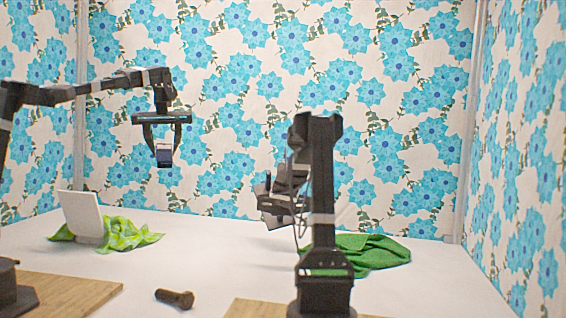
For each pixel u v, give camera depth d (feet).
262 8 5.817
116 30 6.106
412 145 5.703
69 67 5.988
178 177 6.159
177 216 6.029
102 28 6.131
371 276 4.350
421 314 3.601
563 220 3.066
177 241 4.986
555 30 3.448
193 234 5.284
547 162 3.390
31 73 5.297
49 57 5.583
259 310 3.342
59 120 5.877
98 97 6.220
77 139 6.233
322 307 2.718
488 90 5.042
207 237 5.207
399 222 5.805
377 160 5.778
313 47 5.770
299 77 5.825
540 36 3.724
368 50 5.681
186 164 6.128
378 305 3.711
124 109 6.183
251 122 5.959
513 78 4.276
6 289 3.044
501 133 4.482
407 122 5.689
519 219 3.835
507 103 4.383
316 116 3.086
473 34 5.497
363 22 5.661
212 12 5.909
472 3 5.470
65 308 3.161
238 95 5.953
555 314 3.065
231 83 5.952
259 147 5.972
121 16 6.080
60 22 5.731
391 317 3.511
